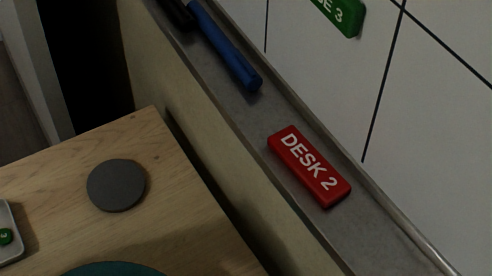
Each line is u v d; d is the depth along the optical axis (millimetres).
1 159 1608
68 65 1956
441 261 405
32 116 1758
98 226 779
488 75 310
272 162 467
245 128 489
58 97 1039
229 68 539
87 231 769
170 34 549
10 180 803
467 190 358
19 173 817
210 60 544
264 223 775
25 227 749
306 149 468
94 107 1836
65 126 1094
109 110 1706
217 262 773
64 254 733
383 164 432
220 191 906
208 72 532
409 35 355
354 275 391
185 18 557
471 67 319
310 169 453
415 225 424
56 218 774
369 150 441
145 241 777
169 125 1041
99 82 1681
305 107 501
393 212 437
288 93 516
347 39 413
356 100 432
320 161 461
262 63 541
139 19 956
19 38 1022
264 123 496
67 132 1108
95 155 873
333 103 462
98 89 1762
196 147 929
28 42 920
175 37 546
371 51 394
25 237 737
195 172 884
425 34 342
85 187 825
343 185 446
